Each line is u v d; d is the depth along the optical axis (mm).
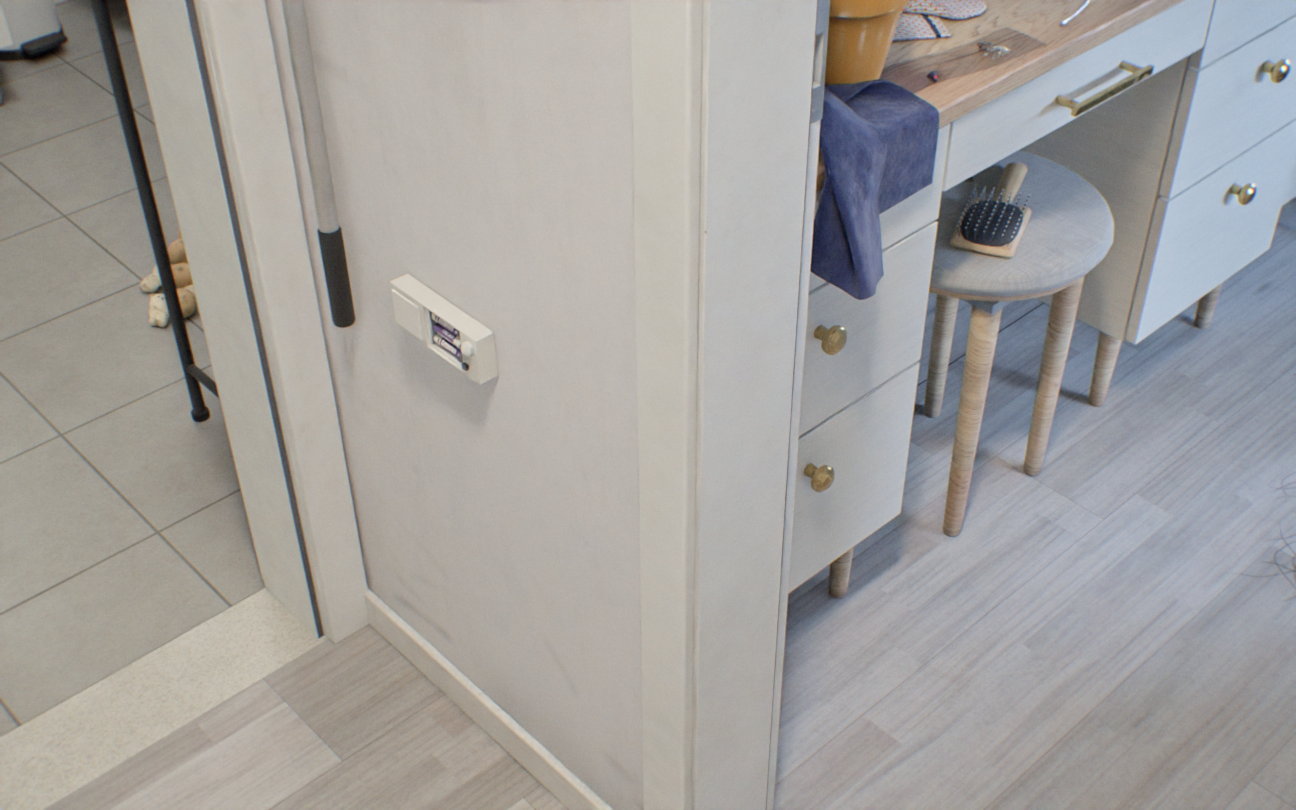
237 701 1936
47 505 2226
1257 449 2313
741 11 1056
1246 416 2375
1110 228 1952
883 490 1902
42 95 3236
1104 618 2042
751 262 1201
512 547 1634
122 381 2457
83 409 2401
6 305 2627
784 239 1218
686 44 1043
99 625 2040
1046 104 1739
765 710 1586
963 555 2137
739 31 1064
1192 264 2258
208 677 1968
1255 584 2090
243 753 1872
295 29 1431
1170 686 1949
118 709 1927
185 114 1582
